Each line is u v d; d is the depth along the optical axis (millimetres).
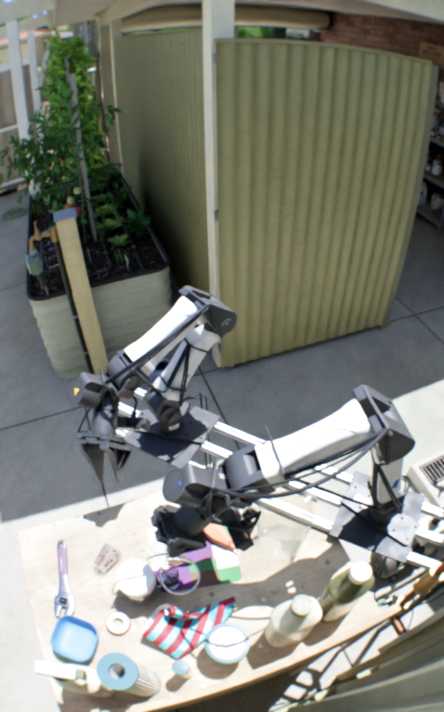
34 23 3449
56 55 3749
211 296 1034
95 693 632
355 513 995
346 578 715
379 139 1869
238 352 2511
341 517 989
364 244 2313
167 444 1143
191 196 2228
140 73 2619
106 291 2258
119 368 933
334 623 827
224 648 718
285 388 2496
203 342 1022
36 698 1257
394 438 652
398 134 1886
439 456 2051
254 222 1975
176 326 943
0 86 3894
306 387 2501
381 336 2828
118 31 3276
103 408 936
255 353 2553
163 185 2797
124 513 1023
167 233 3060
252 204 1901
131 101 3131
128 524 1002
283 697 1337
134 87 2922
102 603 856
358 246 2300
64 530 981
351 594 707
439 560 1672
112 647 782
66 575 888
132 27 3917
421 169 2085
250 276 2175
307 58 1489
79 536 972
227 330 1022
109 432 930
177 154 2259
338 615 789
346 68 1553
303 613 640
